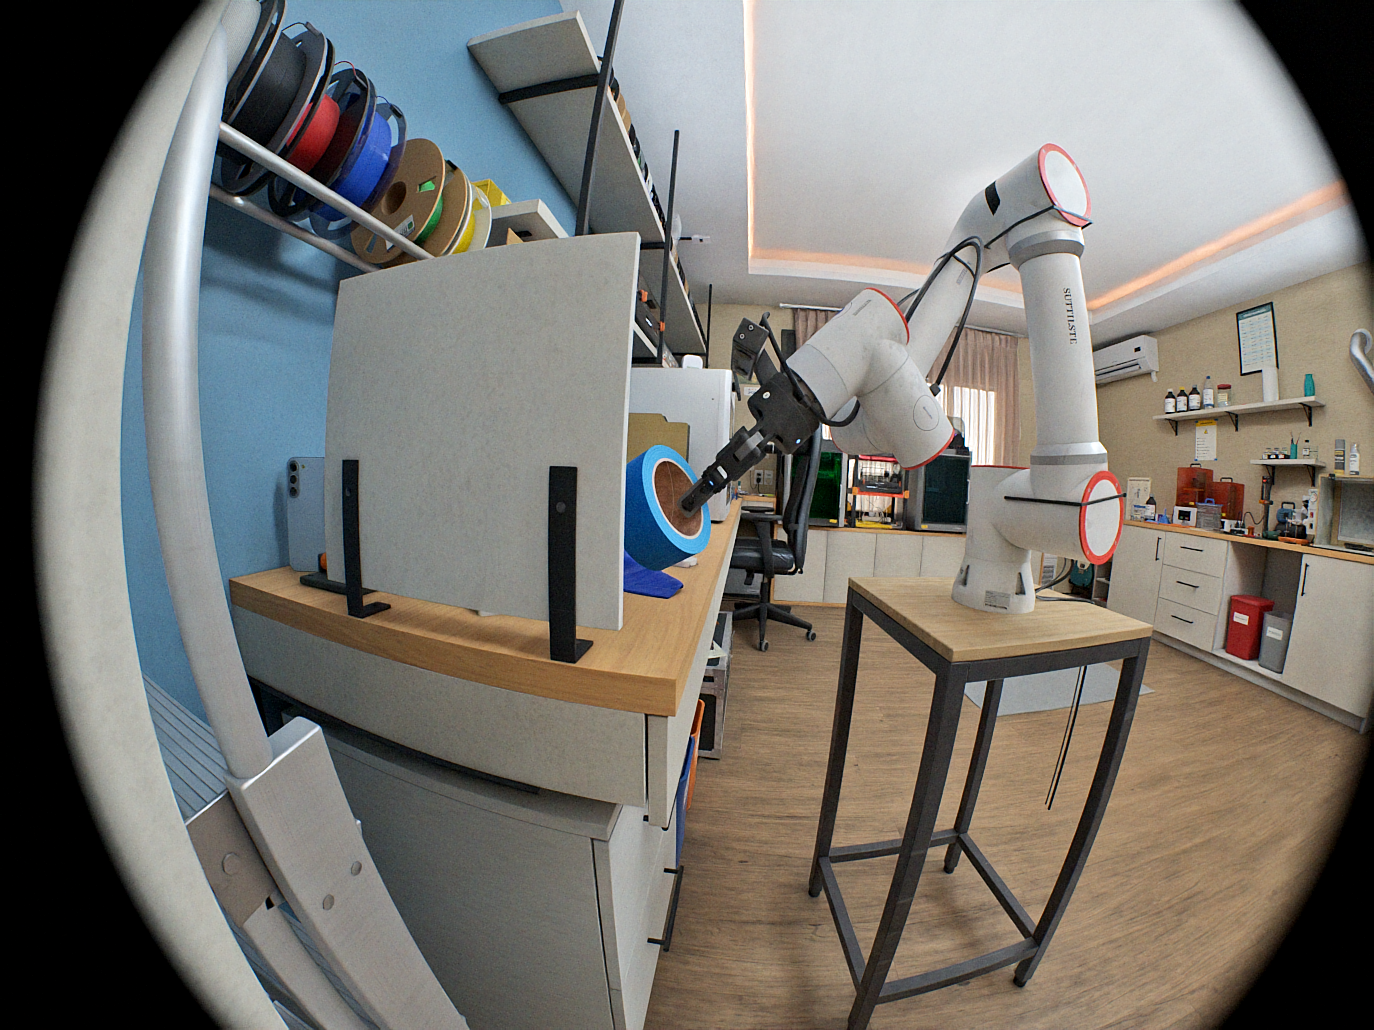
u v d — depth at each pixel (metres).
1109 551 0.464
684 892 0.872
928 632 0.522
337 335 0.348
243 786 0.102
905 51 1.268
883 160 1.991
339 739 0.406
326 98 0.298
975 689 1.922
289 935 0.113
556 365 0.332
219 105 0.072
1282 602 1.515
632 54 1.238
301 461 0.457
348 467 0.350
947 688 0.463
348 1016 0.127
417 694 0.353
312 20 0.317
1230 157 1.025
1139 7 0.687
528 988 0.409
